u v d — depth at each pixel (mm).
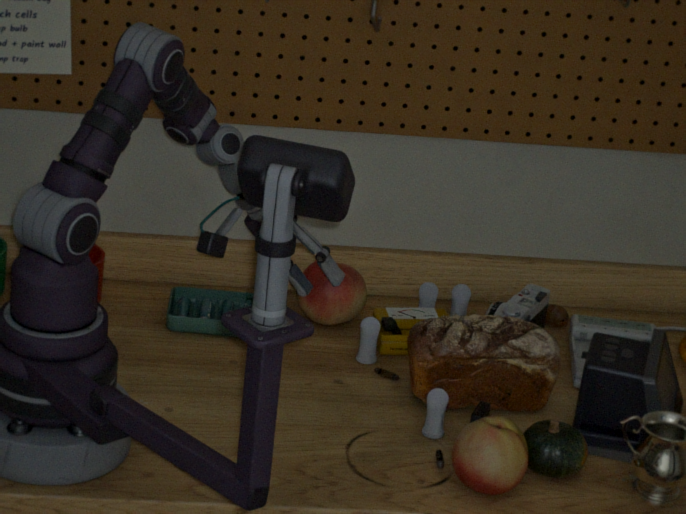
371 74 2181
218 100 2182
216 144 1986
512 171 2276
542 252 2328
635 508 1936
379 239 2304
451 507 1902
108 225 2269
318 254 2044
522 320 2080
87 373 1847
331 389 2095
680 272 2335
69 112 2175
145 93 1838
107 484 1875
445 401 2003
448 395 2061
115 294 2250
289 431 2004
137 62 1829
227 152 1989
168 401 2035
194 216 2272
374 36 2160
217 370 2108
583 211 2307
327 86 2184
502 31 2169
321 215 1574
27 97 2163
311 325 1574
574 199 2298
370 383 2117
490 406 2076
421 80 2189
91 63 2150
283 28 2148
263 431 1609
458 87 2196
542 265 2316
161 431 1700
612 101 2218
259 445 1613
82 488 1864
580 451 1954
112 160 1830
